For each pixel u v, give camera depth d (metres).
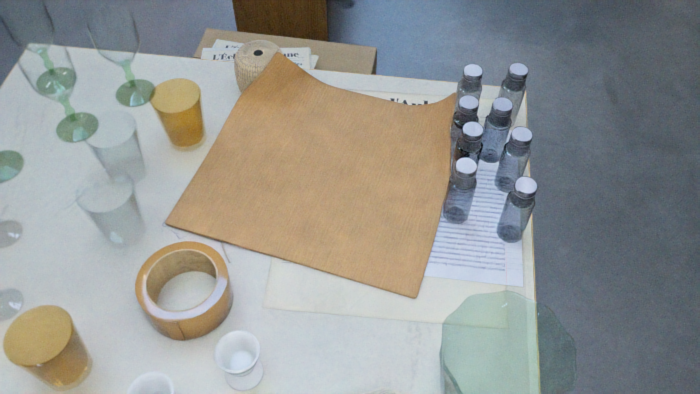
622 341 1.530
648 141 1.919
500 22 2.255
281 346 0.730
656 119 1.974
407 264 0.791
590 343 1.526
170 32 2.210
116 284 0.777
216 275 0.730
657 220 1.744
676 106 2.009
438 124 0.904
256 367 0.705
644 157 1.881
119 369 0.712
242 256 0.802
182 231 0.824
